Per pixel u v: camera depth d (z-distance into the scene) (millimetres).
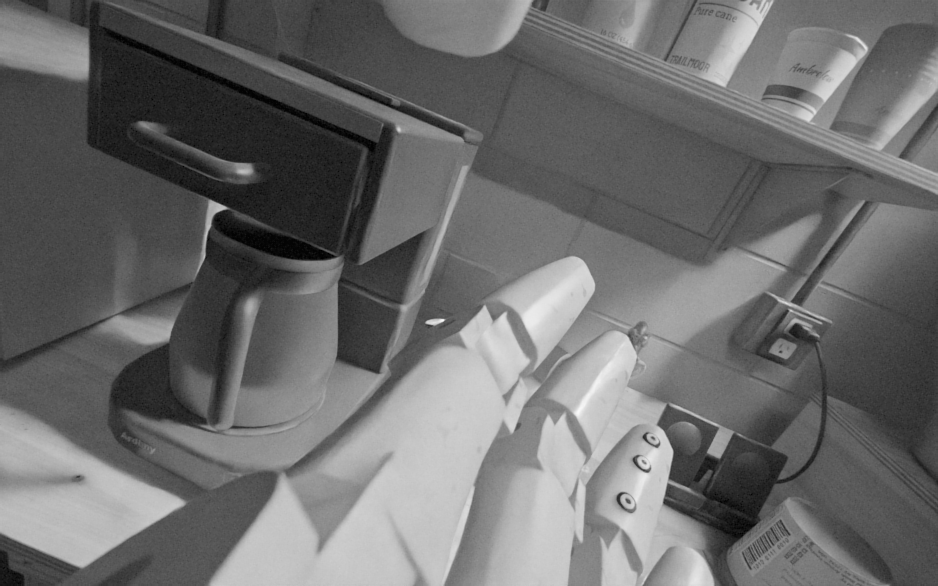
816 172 553
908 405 766
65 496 307
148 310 517
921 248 677
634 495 73
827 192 670
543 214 748
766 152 587
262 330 325
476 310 59
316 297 345
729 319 762
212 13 695
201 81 239
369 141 237
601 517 69
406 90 712
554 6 641
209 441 339
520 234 766
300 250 408
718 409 824
